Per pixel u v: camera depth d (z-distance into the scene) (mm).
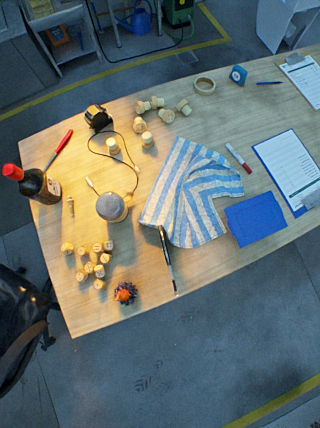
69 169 697
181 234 644
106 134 725
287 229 648
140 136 721
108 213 555
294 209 658
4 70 1430
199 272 623
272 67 801
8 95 1626
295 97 766
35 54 1425
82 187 683
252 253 633
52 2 1389
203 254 634
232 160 700
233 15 1965
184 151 690
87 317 594
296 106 755
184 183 660
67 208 668
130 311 599
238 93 765
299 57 805
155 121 735
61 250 607
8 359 668
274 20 1623
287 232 646
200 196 647
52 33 1555
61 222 658
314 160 702
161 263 629
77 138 724
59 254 636
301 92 769
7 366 658
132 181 685
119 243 643
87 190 680
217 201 669
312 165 693
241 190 673
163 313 1336
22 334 743
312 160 698
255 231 570
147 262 630
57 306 1248
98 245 612
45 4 1331
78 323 590
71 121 741
